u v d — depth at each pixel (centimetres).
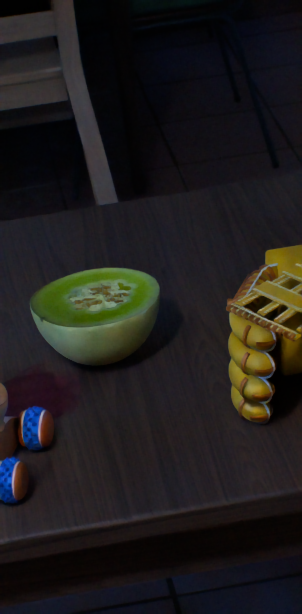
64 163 471.8
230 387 207.4
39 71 366.7
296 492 187.5
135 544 193.0
